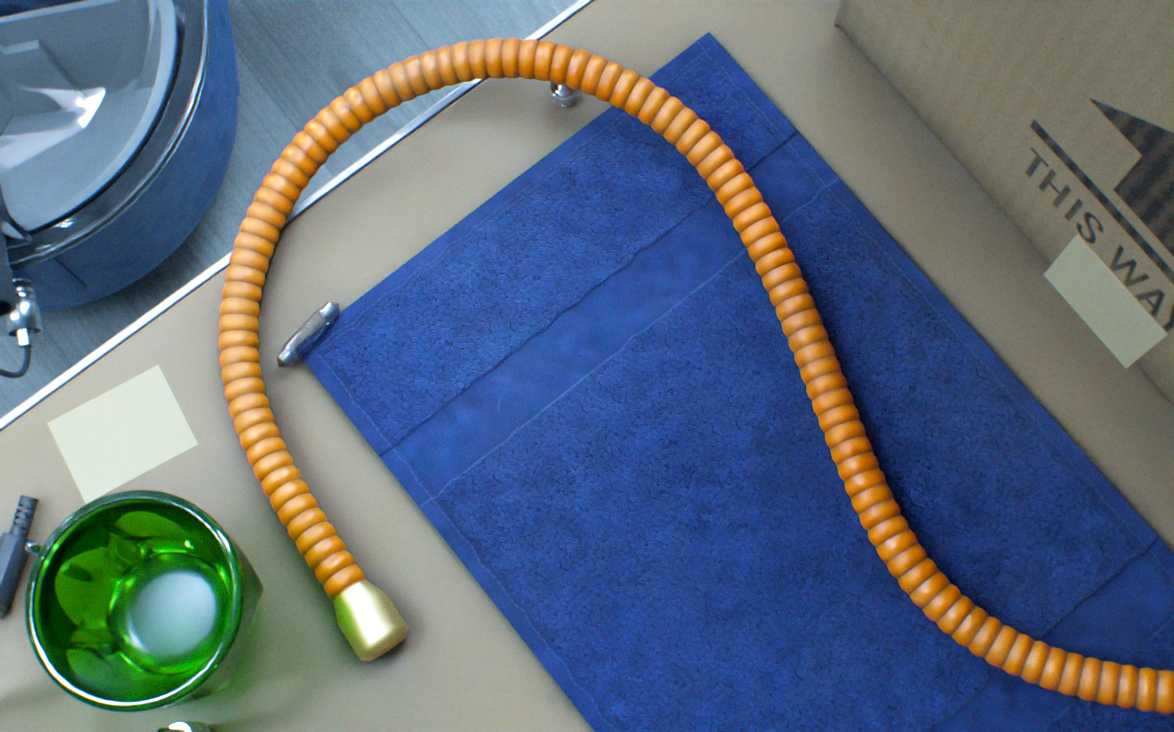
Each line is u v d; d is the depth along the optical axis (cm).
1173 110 50.8
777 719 62.2
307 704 63.1
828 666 62.6
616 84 65.2
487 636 63.6
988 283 66.4
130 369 66.3
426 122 68.6
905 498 64.0
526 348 65.7
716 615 63.1
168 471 65.3
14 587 63.9
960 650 62.7
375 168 68.1
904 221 67.0
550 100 68.6
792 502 64.1
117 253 144.4
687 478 64.4
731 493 64.2
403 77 66.2
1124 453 64.7
